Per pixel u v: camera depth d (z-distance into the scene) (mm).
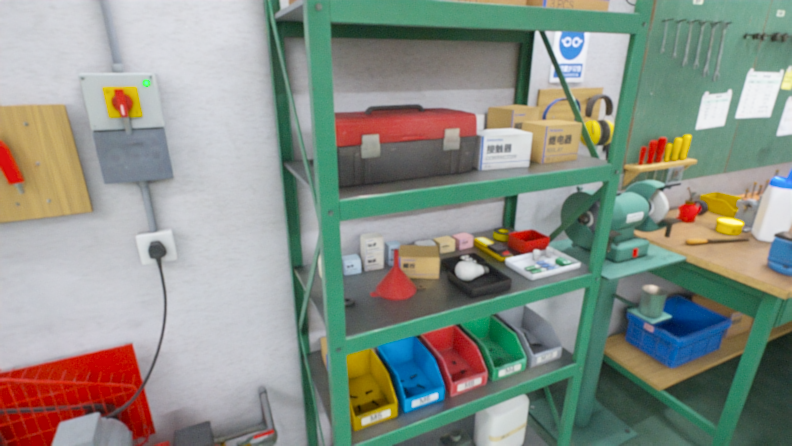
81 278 1120
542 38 1387
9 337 1095
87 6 951
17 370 1055
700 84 1866
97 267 1128
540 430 1859
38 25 927
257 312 1363
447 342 1481
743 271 1487
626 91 1118
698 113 1924
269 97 1171
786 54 2061
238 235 1258
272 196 1263
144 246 1126
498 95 1482
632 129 1776
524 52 1460
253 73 1136
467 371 1382
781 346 2410
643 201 1520
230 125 1153
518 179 1059
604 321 1668
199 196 1178
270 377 1462
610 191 1218
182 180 1147
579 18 980
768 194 1713
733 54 1894
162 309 1234
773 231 1714
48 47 946
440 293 1190
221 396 1406
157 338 1255
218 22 1065
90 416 1008
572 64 1568
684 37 1730
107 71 1003
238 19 1081
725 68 1902
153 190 1125
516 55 1461
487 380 1350
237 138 1171
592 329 1697
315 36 754
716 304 2211
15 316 1085
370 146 947
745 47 1914
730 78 1940
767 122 2181
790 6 1955
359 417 1147
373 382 1336
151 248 1110
